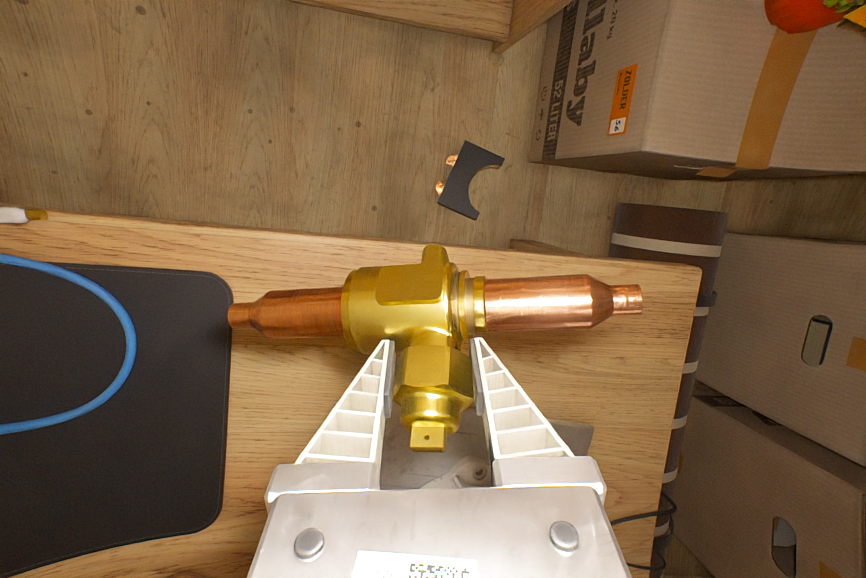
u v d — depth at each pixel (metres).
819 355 0.900
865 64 0.665
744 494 0.959
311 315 0.207
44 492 0.474
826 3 0.530
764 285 0.935
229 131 0.842
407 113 0.901
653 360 0.601
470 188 0.953
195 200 0.850
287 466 0.134
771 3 0.612
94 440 0.474
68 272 0.438
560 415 0.586
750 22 0.624
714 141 0.644
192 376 0.482
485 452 0.561
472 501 0.112
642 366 0.599
